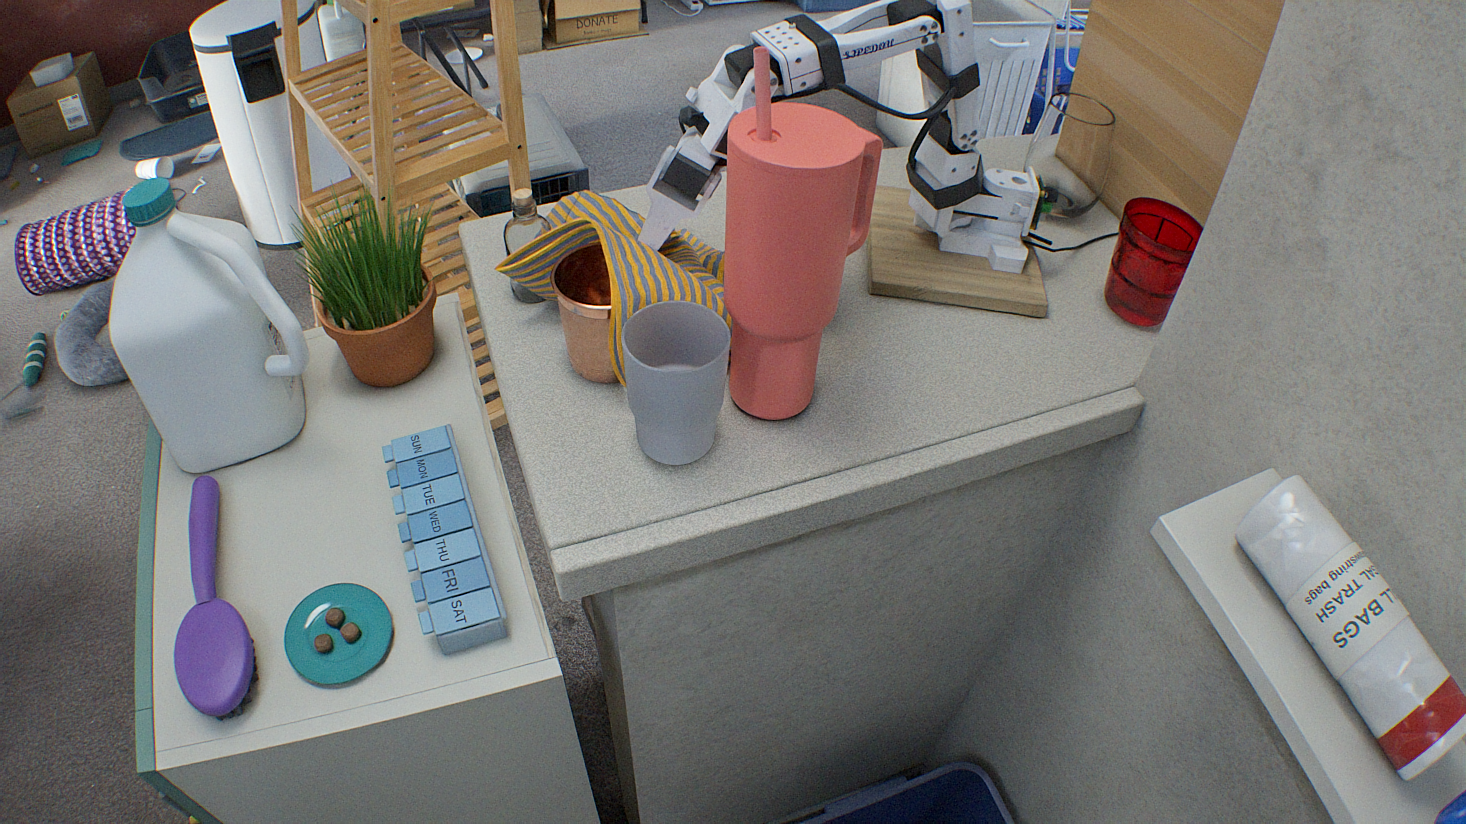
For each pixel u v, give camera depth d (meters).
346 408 0.803
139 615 0.647
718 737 0.934
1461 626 0.408
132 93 3.152
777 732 0.984
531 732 0.688
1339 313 0.472
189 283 0.628
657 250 0.727
